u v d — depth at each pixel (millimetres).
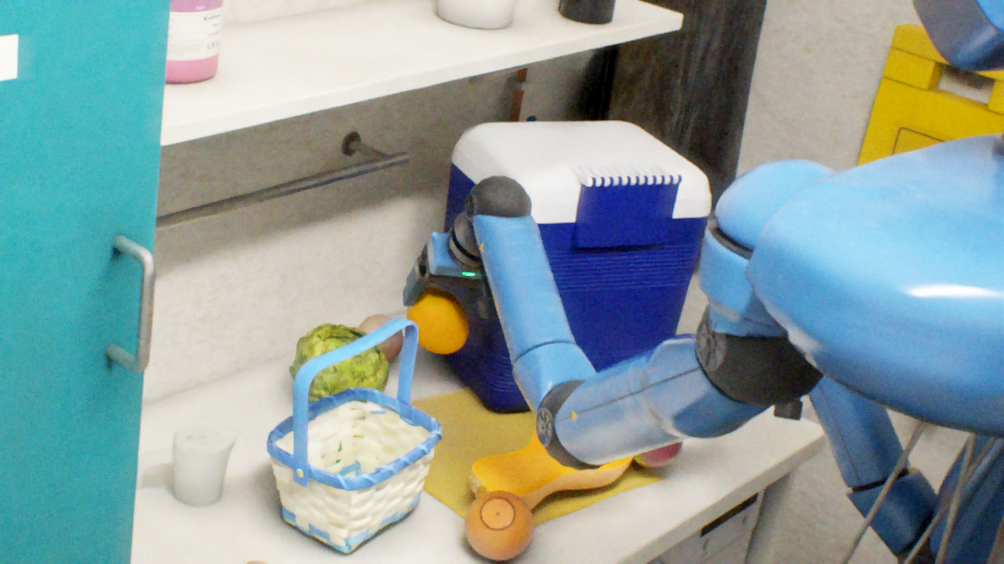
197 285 2054
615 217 2027
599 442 1589
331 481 1740
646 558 1912
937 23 1294
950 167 1299
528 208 1880
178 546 1781
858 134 2741
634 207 2031
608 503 1970
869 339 1124
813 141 2803
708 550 2199
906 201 1212
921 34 2561
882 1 2659
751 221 1280
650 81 2530
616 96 2474
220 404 2081
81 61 1189
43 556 1355
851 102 2737
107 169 1247
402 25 2008
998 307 1088
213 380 2139
